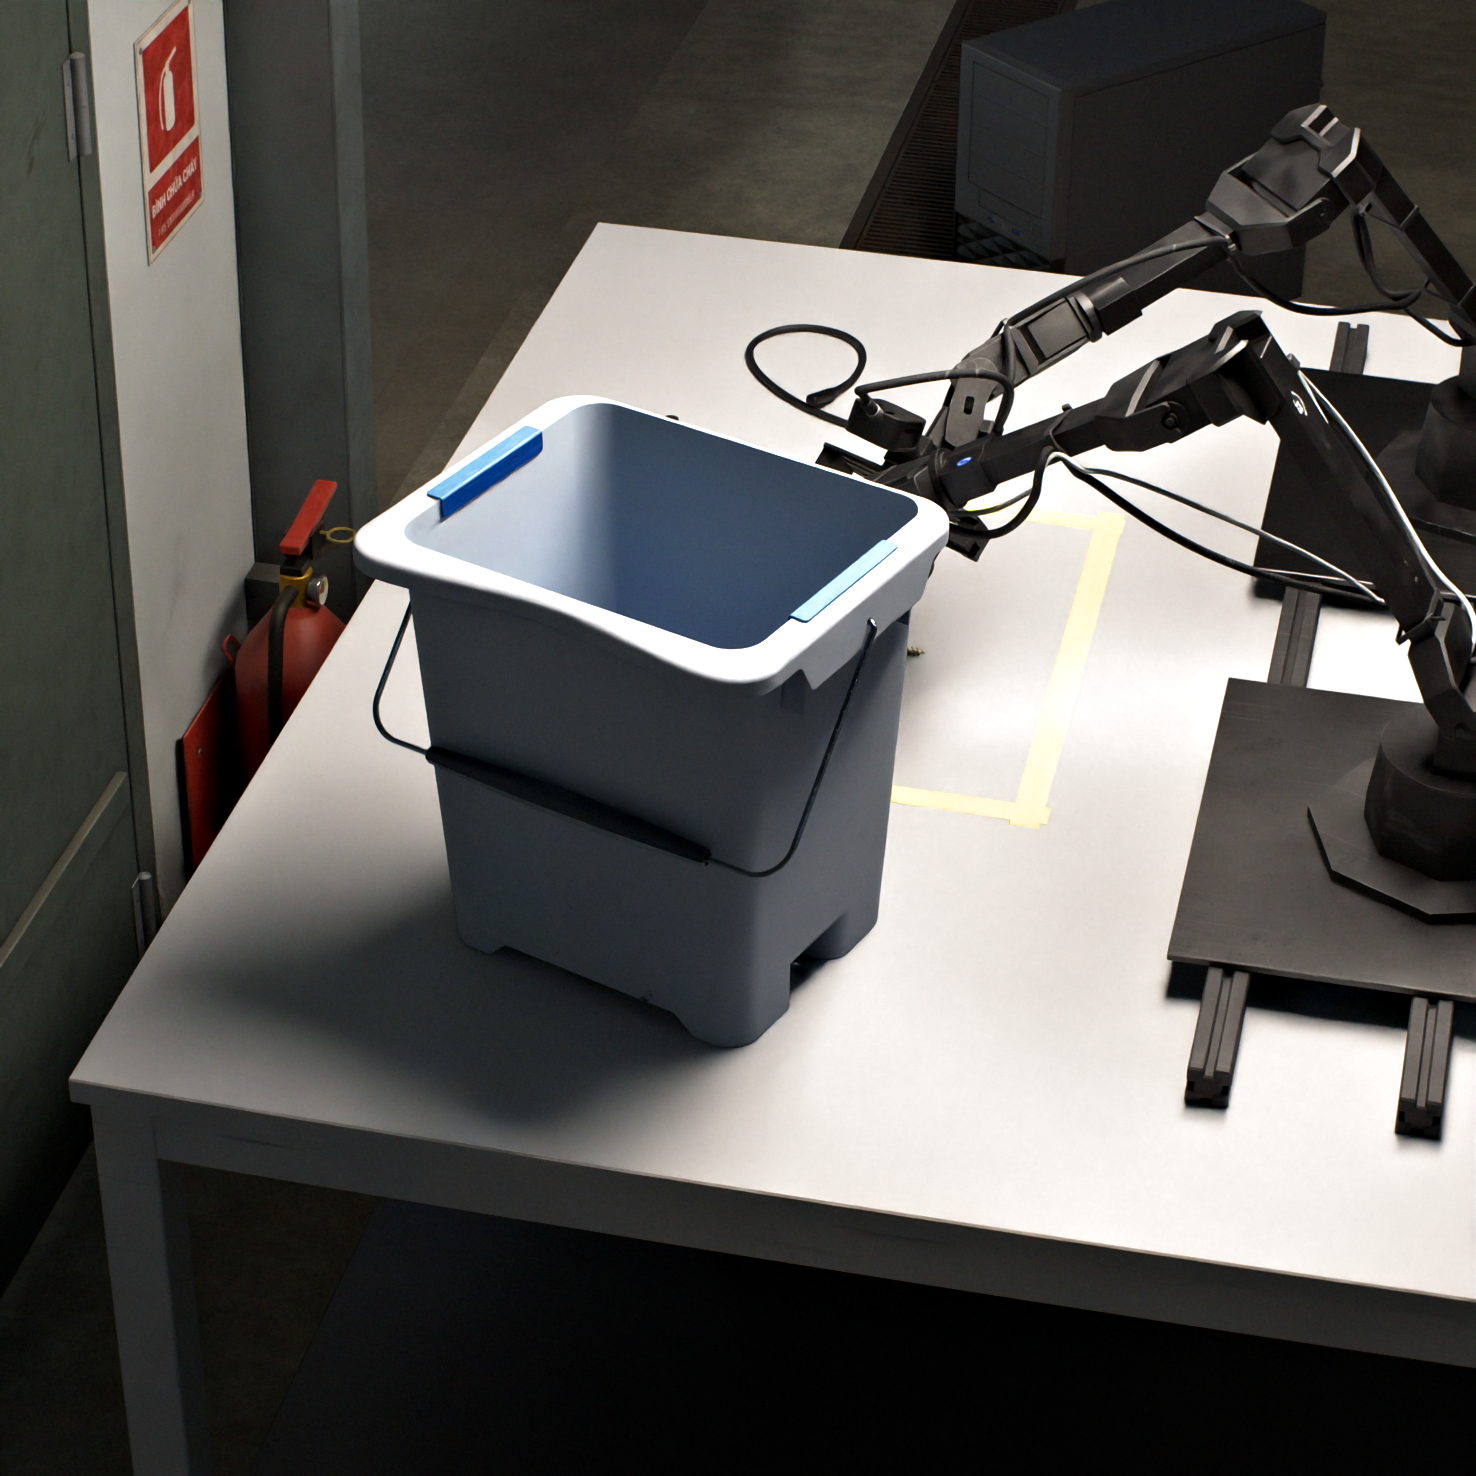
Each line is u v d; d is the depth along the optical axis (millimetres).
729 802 2411
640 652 2339
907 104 5725
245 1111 2480
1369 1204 2415
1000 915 2685
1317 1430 2904
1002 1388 2942
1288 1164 2449
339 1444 2873
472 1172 2477
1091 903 2699
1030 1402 2929
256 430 3712
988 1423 2907
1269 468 3266
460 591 2405
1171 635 3021
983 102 4818
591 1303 3020
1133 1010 2591
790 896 2517
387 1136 2464
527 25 5982
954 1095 2507
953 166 5535
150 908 3584
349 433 3691
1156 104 4807
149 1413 2673
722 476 2590
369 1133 2466
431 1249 3072
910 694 2937
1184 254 2879
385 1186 2501
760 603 2621
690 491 2612
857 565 2425
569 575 2661
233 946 2635
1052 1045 2555
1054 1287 2418
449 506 2501
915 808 2800
